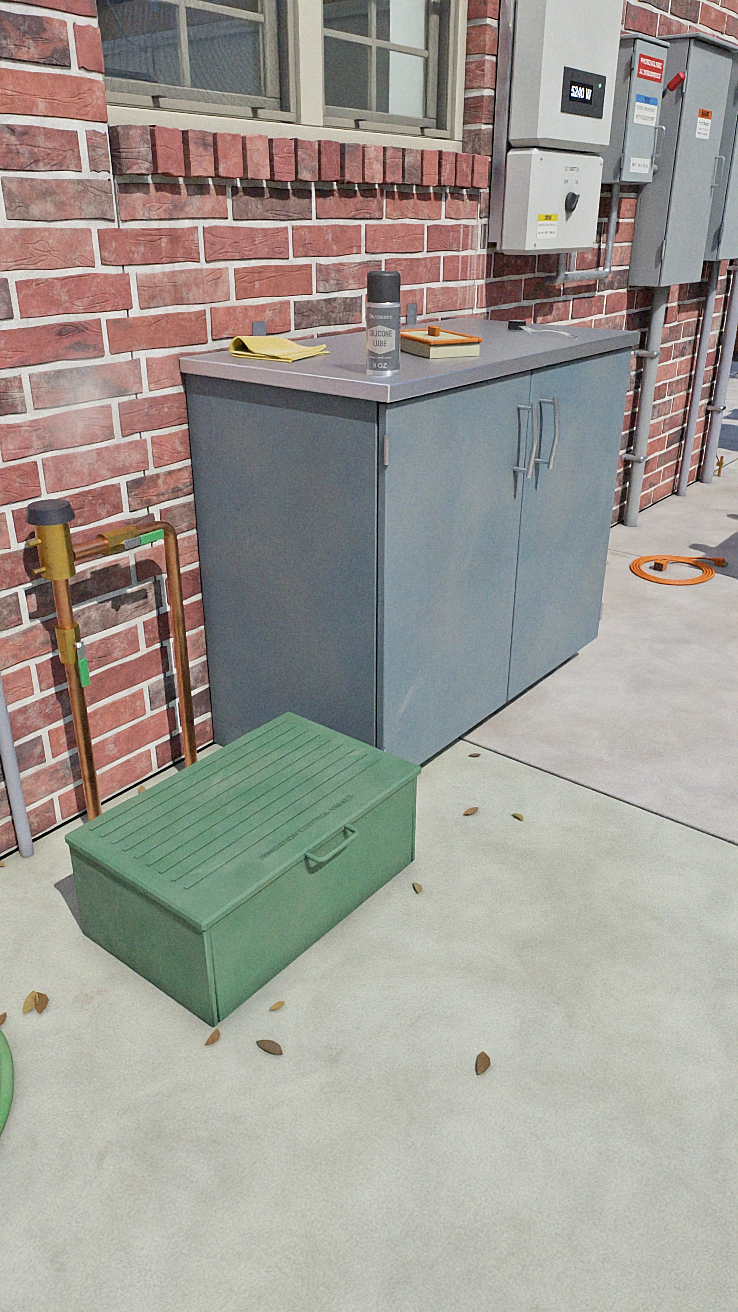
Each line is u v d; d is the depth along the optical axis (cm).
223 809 161.2
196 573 205.0
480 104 240.4
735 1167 124.5
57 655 182.0
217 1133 129.0
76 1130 129.4
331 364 176.3
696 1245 115.1
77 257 162.4
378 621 176.5
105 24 162.9
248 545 192.3
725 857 184.6
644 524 383.2
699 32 291.7
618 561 342.0
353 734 191.5
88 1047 142.3
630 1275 111.8
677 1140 128.1
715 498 418.5
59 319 163.1
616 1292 110.0
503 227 250.9
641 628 286.6
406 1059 140.3
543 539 218.6
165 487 191.6
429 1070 138.5
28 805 186.4
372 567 172.6
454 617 195.7
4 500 163.8
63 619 169.2
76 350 166.9
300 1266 112.7
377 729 186.7
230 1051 141.7
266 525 186.8
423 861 183.3
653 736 227.2
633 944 162.5
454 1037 144.1
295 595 188.4
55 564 163.1
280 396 172.7
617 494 376.2
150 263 174.3
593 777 210.6
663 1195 120.9
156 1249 114.5
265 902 147.1
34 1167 124.4
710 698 245.1
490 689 218.1
